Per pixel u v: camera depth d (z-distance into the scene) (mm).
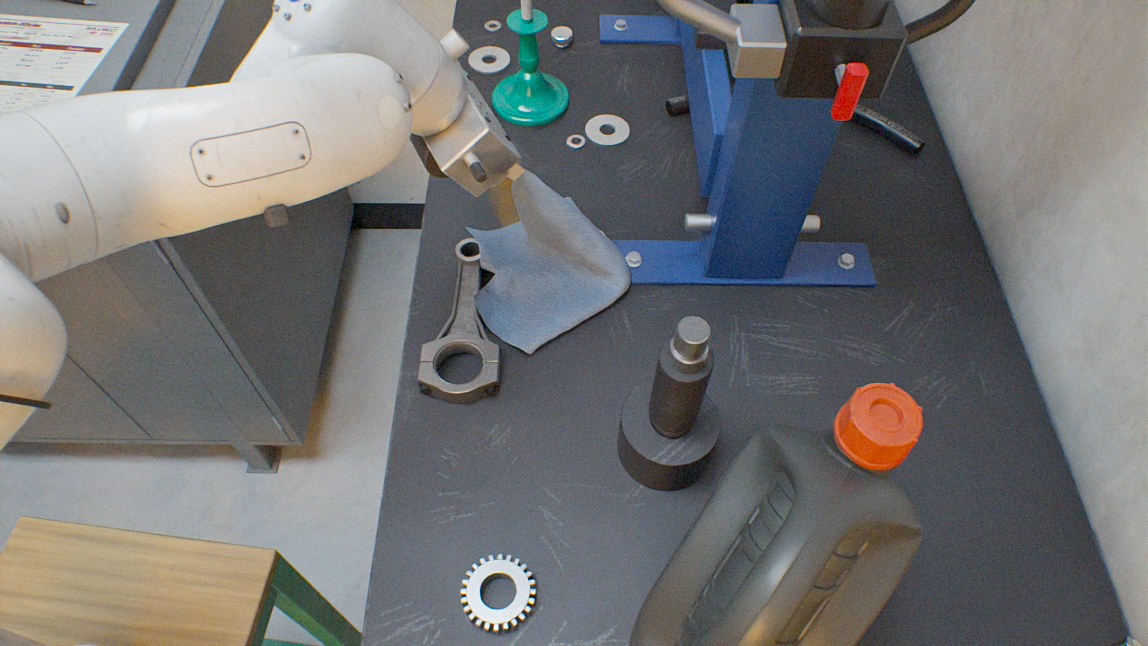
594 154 952
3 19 1091
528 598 636
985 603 654
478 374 773
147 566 835
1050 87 766
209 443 1552
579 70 1043
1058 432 752
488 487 707
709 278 839
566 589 656
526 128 977
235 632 798
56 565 832
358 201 1971
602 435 738
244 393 1376
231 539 1579
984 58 891
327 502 1628
